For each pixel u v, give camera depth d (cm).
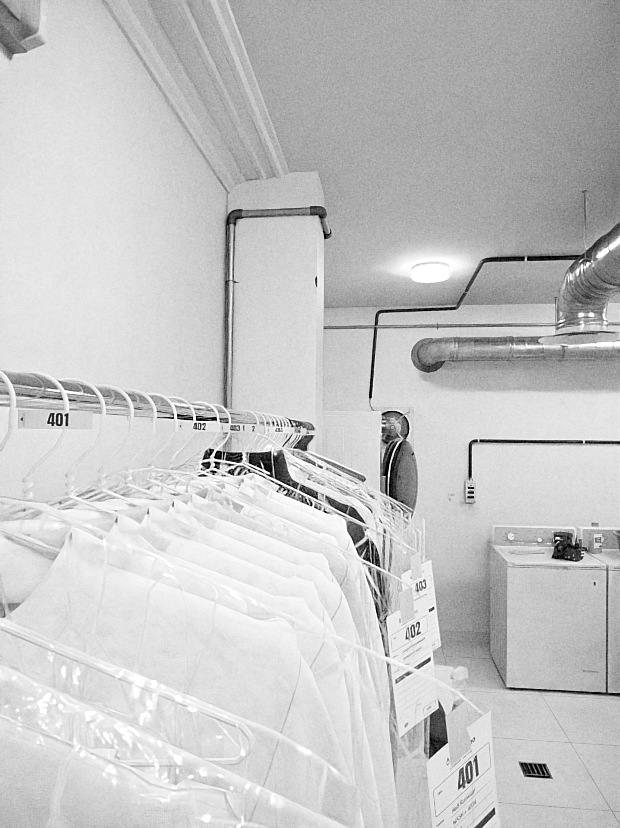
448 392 498.8
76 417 35.6
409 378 503.7
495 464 491.4
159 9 149.0
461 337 460.9
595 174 246.3
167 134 181.9
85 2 130.6
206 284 223.7
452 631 490.6
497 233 321.1
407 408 501.2
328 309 515.4
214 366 235.1
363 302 493.8
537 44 164.2
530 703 374.0
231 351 246.6
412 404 502.6
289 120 207.1
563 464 483.8
